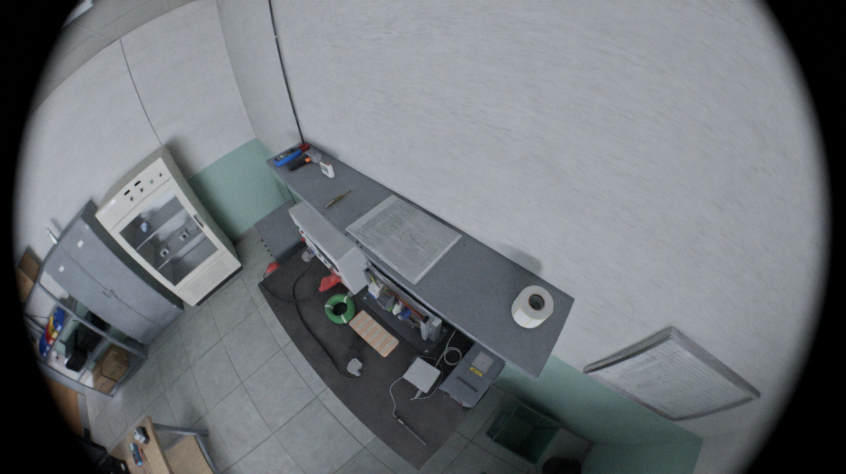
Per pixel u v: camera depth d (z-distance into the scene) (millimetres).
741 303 176
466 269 646
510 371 1202
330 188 903
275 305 1350
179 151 1596
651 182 286
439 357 1168
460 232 739
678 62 153
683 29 116
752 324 146
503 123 440
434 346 1204
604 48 227
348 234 738
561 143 380
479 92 431
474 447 1292
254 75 1254
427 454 800
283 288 1443
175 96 1294
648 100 224
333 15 516
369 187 900
